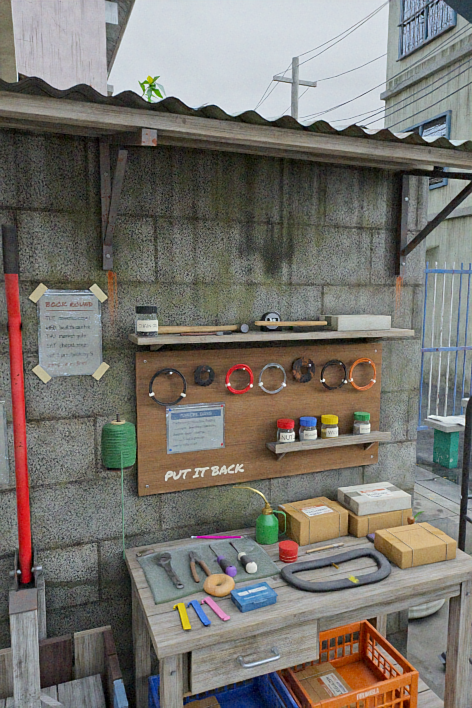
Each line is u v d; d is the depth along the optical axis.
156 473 1.733
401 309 2.039
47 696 1.376
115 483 1.705
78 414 1.636
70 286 1.583
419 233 1.875
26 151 1.497
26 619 1.277
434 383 9.279
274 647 1.398
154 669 1.834
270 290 1.826
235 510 1.877
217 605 1.416
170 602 1.439
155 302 1.683
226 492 1.855
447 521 3.782
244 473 1.852
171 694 1.320
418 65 9.337
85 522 1.684
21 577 1.551
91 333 1.617
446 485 4.485
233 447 1.825
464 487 2.191
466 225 8.453
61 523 1.657
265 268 1.809
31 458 1.600
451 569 1.617
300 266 1.857
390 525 1.868
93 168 1.568
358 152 1.166
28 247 1.528
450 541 1.672
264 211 1.783
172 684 1.317
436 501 4.141
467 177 1.655
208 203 1.709
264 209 1.782
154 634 1.306
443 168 8.866
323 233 1.875
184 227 1.689
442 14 8.756
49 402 1.600
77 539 1.681
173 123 1.010
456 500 4.164
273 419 1.869
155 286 1.677
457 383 8.771
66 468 1.642
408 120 9.635
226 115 0.979
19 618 1.271
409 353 2.078
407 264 2.024
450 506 4.047
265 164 1.765
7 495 1.588
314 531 1.772
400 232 1.965
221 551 1.718
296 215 1.829
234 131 1.055
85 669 1.620
